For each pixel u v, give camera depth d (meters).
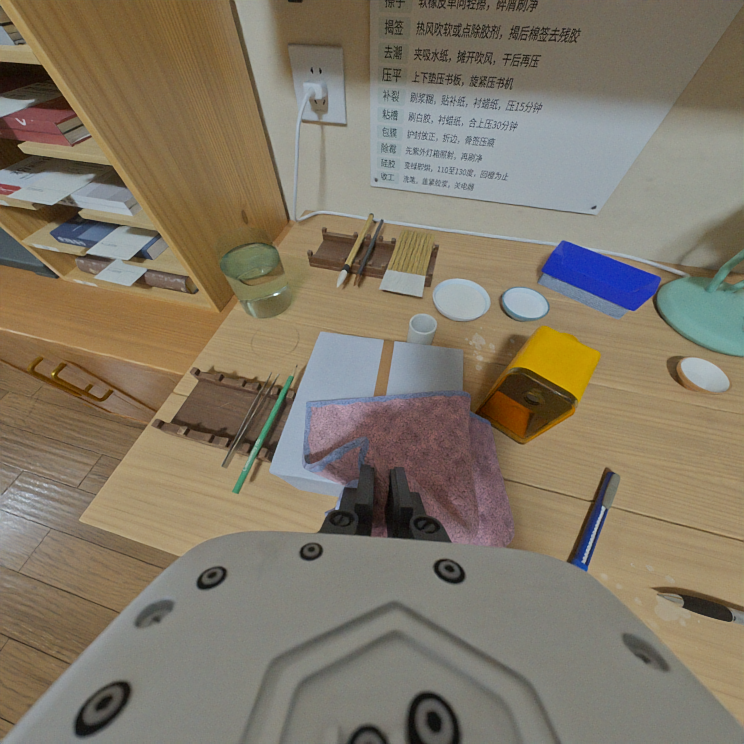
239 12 0.394
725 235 0.465
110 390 0.661
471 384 0.377
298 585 0.052
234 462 0.321
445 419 0.233
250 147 0.471
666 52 0.329
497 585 0.055
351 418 0.238
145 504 0.298
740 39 0.312
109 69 0.268
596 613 0.051
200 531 0.284
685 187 0.428
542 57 0.356
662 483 0.309
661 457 0.324
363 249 0.524
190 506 0.296
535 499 0.300
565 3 0.319
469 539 0.182
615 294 0.416
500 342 0.415
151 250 0.424
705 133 0.377
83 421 1.139
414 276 0.450
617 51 0.337
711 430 0.342
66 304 0.499
